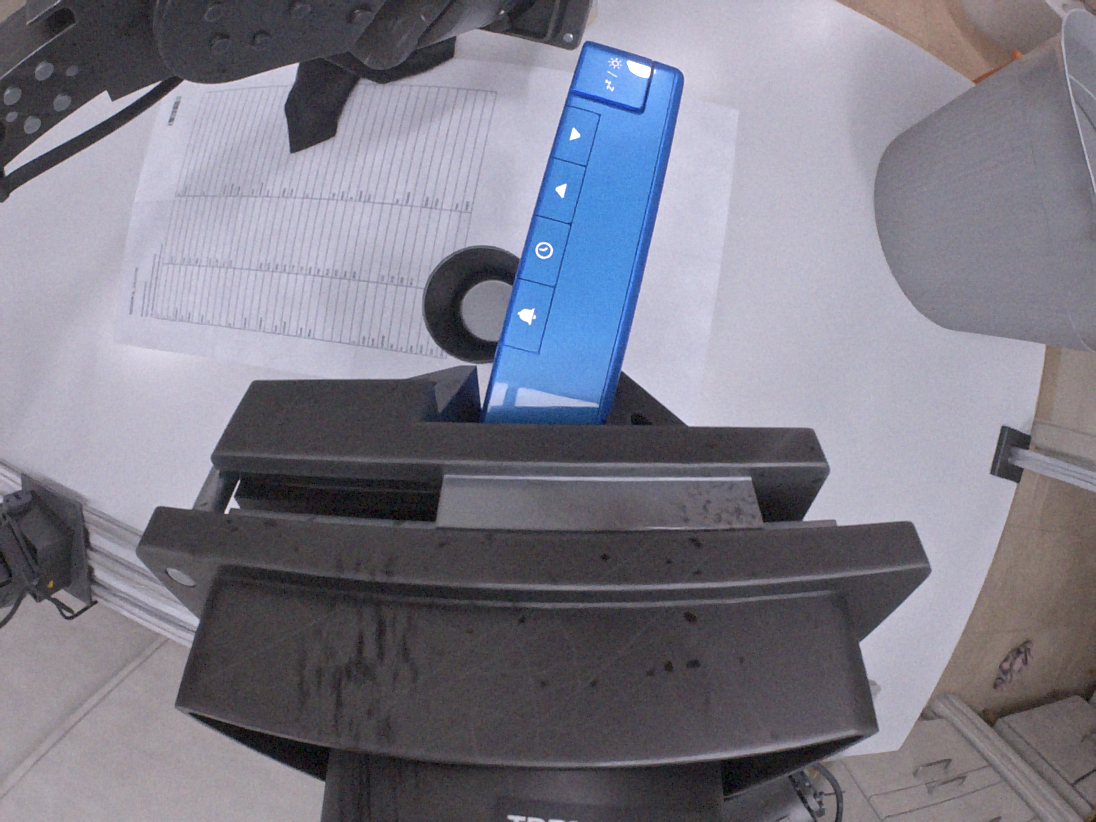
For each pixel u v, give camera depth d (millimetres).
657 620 55
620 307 108
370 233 429
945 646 507
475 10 157
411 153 419
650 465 66
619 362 109
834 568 54
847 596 57
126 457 454
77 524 438
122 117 118
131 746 583
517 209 429
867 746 527
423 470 67
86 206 411
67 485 458
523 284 105
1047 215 211
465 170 423
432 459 66
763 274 440
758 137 421
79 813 386
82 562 445
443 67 407
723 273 440
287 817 600
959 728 1167
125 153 404
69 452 452
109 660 780
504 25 199
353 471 67
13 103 63
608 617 55
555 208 105
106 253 421
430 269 435
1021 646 1332
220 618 52
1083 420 997
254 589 55
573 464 66
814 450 67
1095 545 1304
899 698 516
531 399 107
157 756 595
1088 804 629
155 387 444
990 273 298
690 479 67
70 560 442
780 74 411
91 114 392
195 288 431
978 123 256
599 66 104
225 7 86
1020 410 464
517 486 66
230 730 55
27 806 321
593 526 62
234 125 408
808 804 308
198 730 702
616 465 66
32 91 67
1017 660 1302
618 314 108
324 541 57
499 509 64
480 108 414
